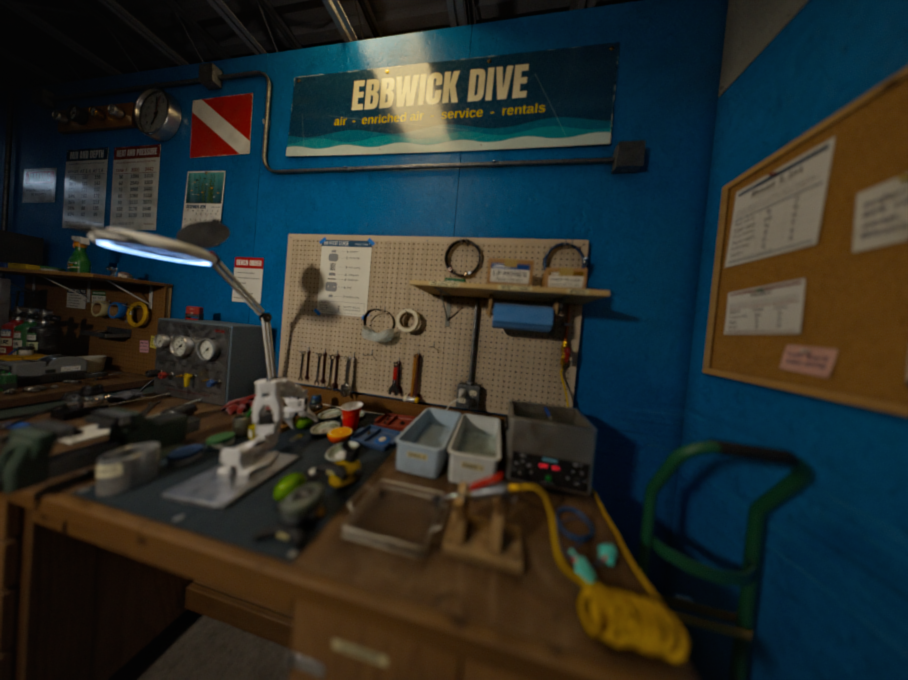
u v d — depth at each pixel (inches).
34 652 20.00
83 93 49.76
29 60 59.56
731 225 26.31
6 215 54.95
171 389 37.07
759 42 25.33
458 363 35.24
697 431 28.58
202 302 45.25
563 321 32.57
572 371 32.38
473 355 33.85
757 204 23.64
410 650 12.57
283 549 14.95
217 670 27.60
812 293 18.79
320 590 13.10
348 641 13.23
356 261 38.17
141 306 45.34
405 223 37.82
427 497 20.63
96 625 23.33
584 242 32.07
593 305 32.86
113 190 49.30
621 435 32.26
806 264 19.34
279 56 42.03
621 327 32.23
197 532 15.58
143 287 46.53
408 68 37.57
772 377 21.01
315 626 13.61
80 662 22.39
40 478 16.95
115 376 44.31
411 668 12.56
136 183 48.13
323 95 40.24
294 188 41.53
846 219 17.26
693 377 29.90
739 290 24.72
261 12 43.03
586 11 32.94
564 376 32.57
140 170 47.92
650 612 12.38
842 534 16.23
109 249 49.69
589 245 32.94
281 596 14.96
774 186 22.25
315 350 39.63
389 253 37.30
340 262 38.69
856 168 16.99
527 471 22.99
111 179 49.56
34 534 19.52
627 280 32.09
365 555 15.12
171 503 17.60
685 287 30.86
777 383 20.41
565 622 12.53
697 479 27.97
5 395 32.71
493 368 34.31
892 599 14.04
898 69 15.66
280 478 21.23
